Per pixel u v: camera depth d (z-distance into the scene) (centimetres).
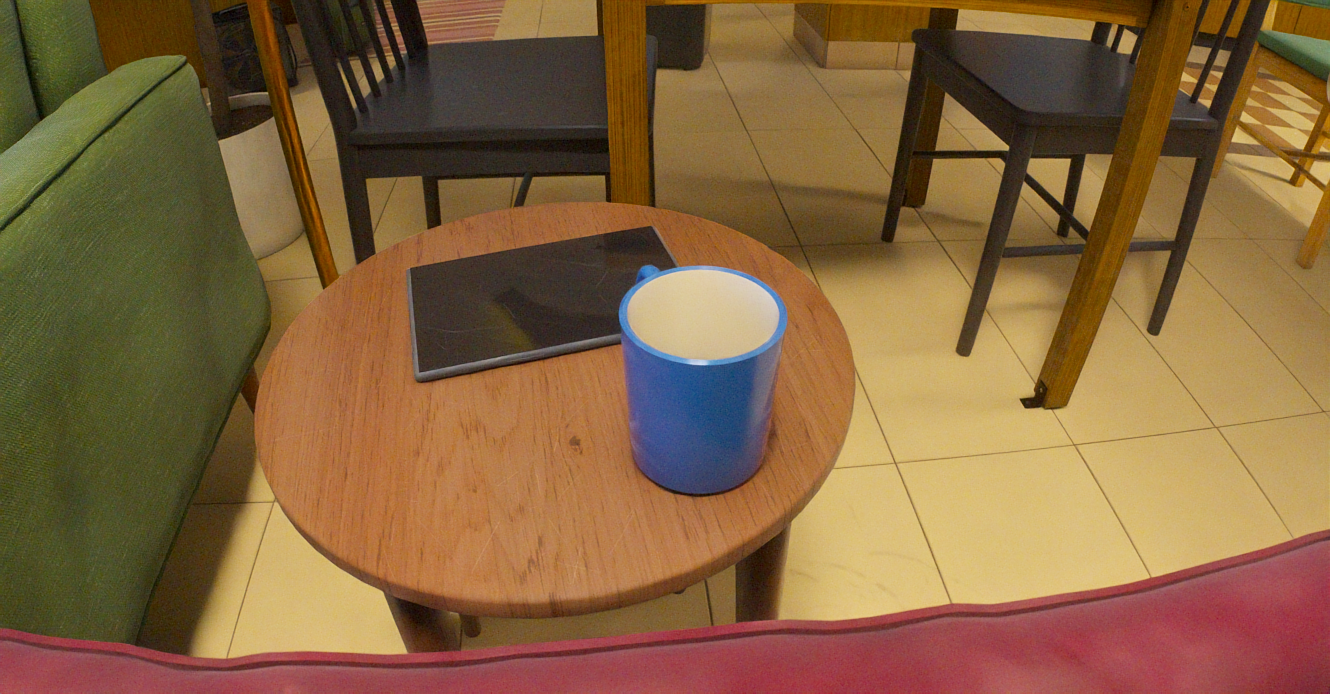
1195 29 107.4
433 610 45.4
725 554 38.1
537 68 115.2
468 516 40.0
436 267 57.4
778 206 173.0
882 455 113.3
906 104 141.3
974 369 127.8
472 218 64.8
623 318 37.0
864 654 25.3
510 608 36.3
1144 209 174.2
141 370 75.7
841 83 237.6
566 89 107.2
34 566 54.9
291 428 45.3
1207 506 101.6
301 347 51.5
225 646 89.1
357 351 51.0
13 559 52.2
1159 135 88.0
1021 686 23.3
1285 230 169.0
